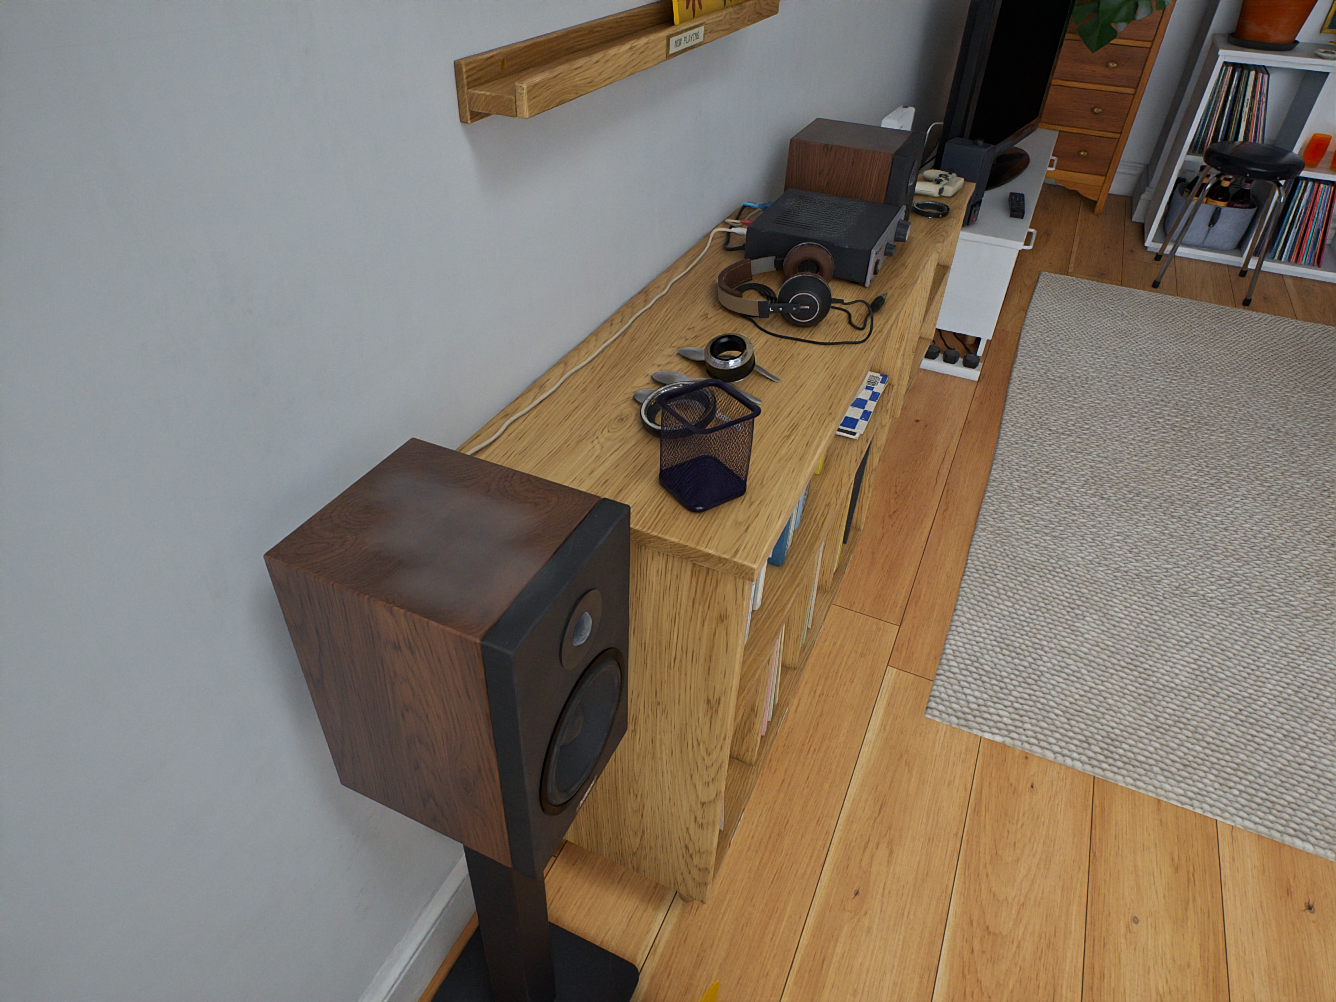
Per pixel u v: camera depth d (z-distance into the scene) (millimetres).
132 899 673
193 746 687
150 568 600
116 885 653
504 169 855
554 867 1356
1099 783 1509
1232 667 1728
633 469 885
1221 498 2184
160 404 571
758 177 1615
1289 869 1391
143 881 678
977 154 2466
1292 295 3248
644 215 1192
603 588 668
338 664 657
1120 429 2432
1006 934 1293
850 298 1238
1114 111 3674
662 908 1309
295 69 594
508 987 1076
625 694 806
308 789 846
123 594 586
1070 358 2769
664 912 1304
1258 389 2637
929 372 2680
